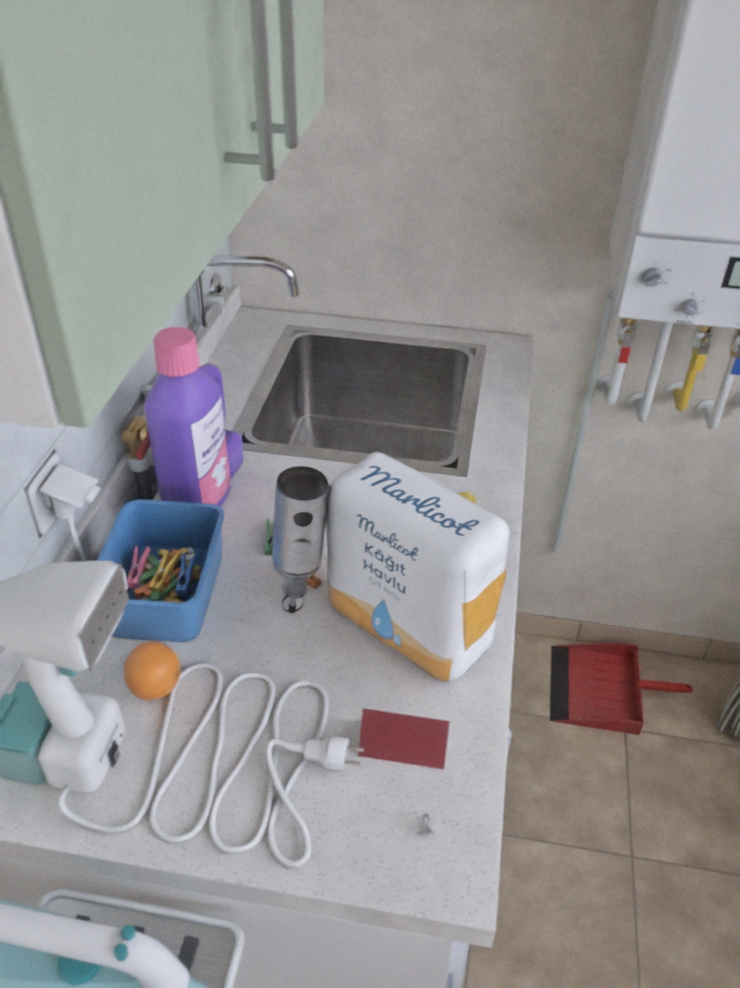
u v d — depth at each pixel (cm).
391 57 151.1
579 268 169.3
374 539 103.4
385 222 170.2
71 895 94.1
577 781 201.5
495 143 157.2
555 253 168.2
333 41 151.1
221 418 129.0
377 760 102.1
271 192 170.3
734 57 116.0
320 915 91.9
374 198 167.5
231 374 165.7
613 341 177.8
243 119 77.1
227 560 127.2
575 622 229.6
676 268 135.8
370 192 166.9
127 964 76.4
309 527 106.3
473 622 103.7
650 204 129.9
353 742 104.0
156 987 78.2
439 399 182.2
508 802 197.2
